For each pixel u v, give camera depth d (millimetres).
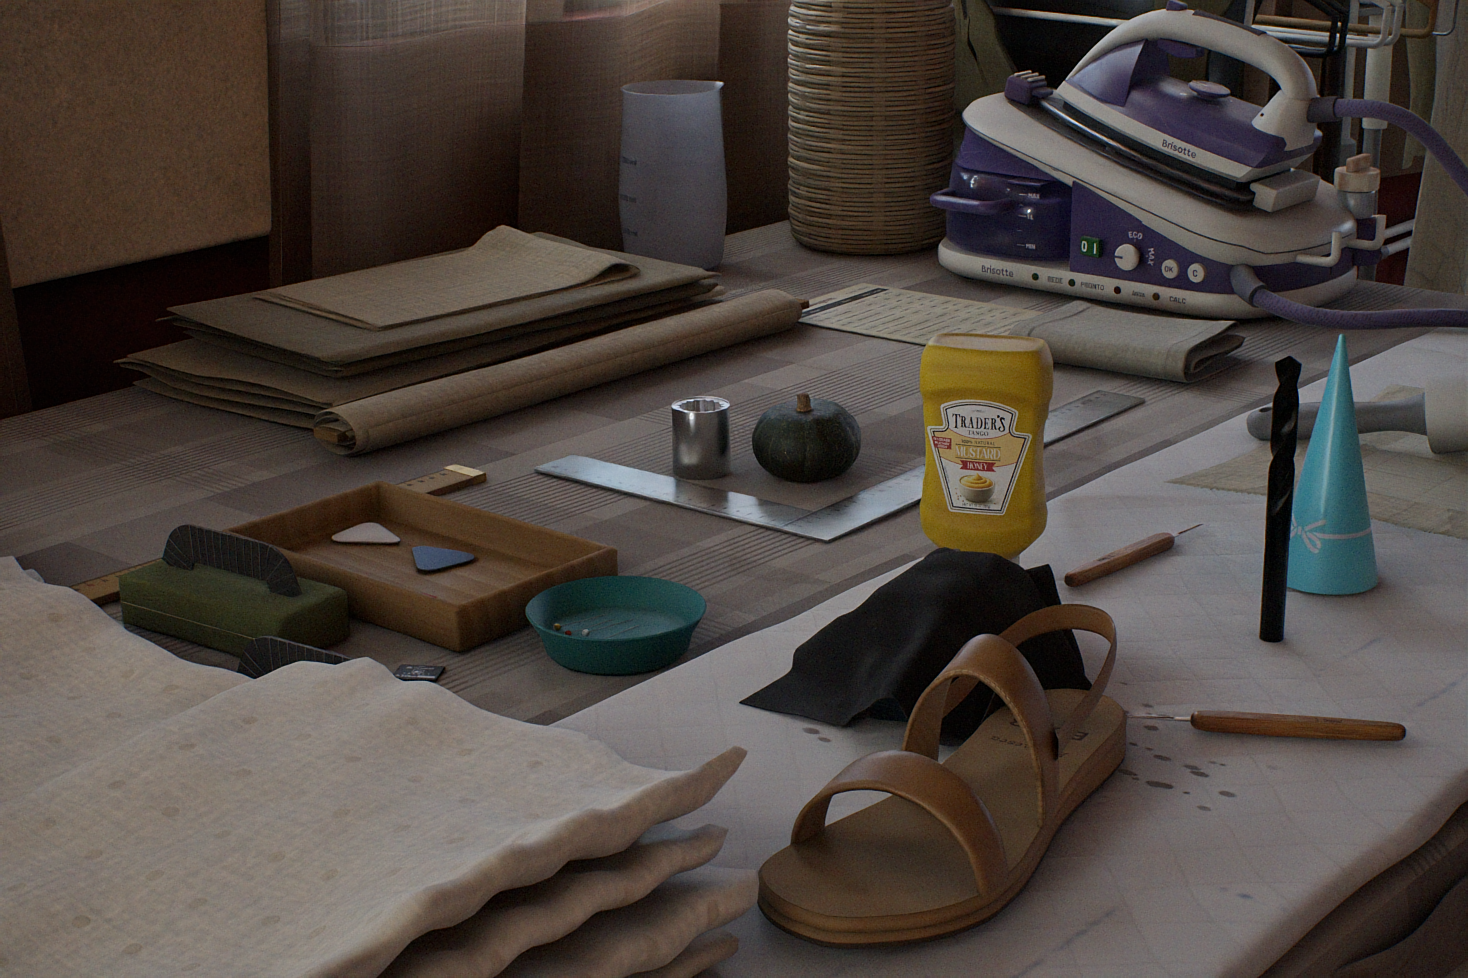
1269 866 1021
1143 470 1550
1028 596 1186
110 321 1996
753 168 2457
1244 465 1552
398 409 1679
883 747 1140
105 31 1879
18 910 887
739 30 2406
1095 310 1950
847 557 1460
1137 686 1207
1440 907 1061
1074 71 2134
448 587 1397
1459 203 2894
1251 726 1141
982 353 1282
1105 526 1450
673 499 1564
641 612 1343
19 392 1835
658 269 1970
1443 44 2799
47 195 1868
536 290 1887
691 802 907
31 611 1173
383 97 2046
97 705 1099
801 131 2257
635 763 1129
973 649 1032
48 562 1474
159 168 1943
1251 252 1970
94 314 1982
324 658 1166
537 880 853
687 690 1209
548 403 1800
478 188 2215
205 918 873
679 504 1556
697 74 2426
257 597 1319
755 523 1519
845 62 2205
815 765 1124
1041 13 2482
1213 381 1836
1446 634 1278
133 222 1934
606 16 2238
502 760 960
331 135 2030
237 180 2006
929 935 946
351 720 1004
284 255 2058
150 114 1926
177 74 1939
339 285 1907
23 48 1826
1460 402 1535
